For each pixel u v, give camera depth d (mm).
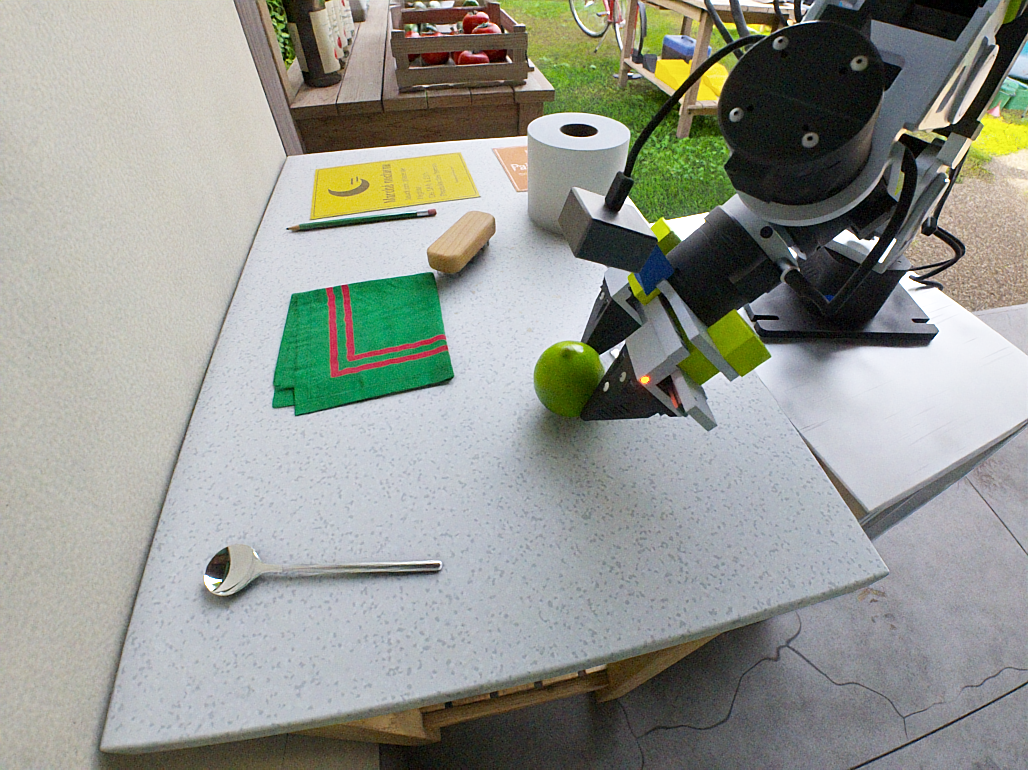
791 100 171
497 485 308
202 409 346
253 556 267
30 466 204
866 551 278
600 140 463
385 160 648
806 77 168
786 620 1002
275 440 329
